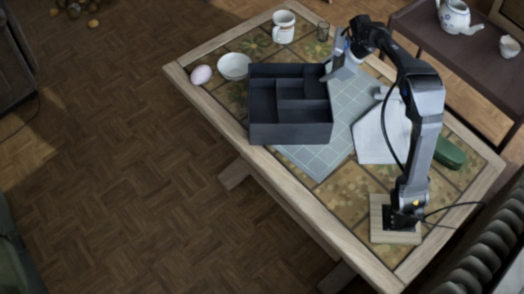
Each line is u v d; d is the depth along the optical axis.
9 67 1.861
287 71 1.291
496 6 2.502
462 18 1.368
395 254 1.025
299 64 1.266
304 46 1.457
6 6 2.072
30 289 1.201
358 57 1.117
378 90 1.325
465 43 1.421
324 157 1.190
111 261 1.675
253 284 1.632
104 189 1.873
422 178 0.903
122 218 1.791
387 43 0.900
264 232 1.761
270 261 1.688
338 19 2.561
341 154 1.196
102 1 2.712
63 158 1.969
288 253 1.707
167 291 1.610
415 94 0.794
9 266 1.209
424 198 0.943
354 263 1.020
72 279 1.620
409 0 2.717
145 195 1.858
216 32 2.482
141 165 1.948
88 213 1.801
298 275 1.653
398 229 1.048
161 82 2.249
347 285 1.625
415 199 0.940
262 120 1.195
